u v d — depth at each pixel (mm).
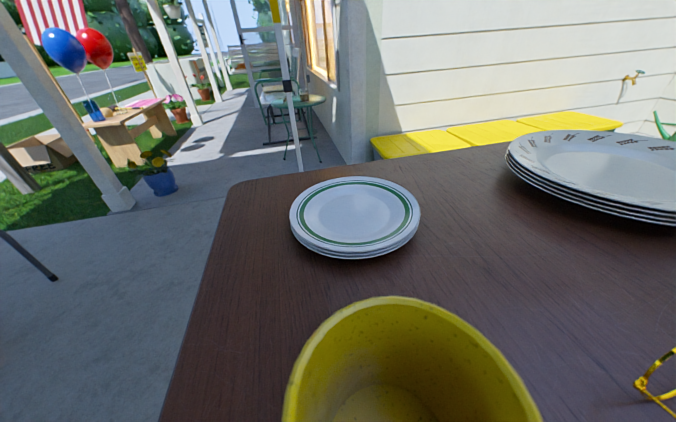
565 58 1855
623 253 248
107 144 2336
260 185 413
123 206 1775
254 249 285
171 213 1729
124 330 1020
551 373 167
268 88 3168
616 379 162
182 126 3539
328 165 2229
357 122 1764
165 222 1642
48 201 1979
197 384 174
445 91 1793
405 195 320
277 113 3975
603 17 1739
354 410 152
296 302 224
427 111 1851
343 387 143
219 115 4101
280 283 243
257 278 250
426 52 1619
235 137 3069
